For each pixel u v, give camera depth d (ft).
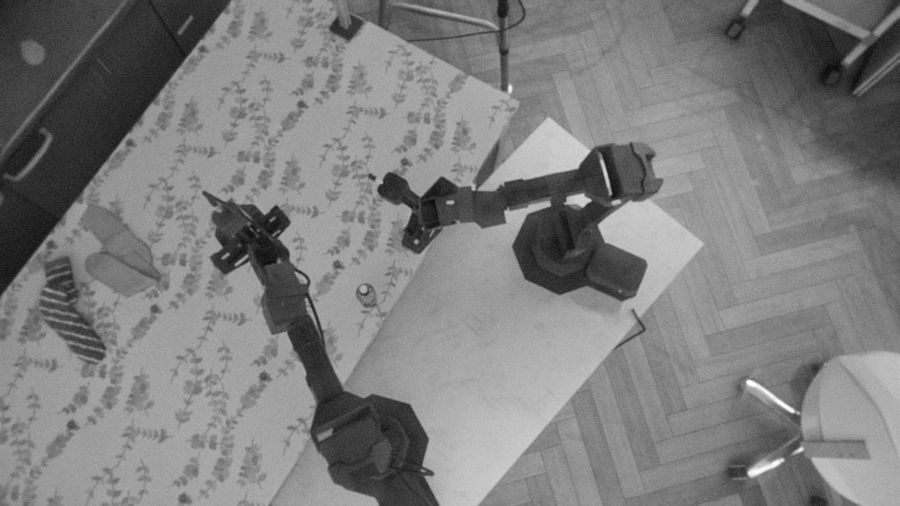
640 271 4.960
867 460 4.898
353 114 5.152
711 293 7.554
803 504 7.000
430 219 3.969
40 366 4.658
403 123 5.137
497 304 5.071
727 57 8.301
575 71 8.237
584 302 5.080
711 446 7.139
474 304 5.070
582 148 5.394
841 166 7.950
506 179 5.323
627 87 8.188
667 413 7.221
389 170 5.040
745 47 8.337
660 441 7.148
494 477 4.760
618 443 7.139
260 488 4.468
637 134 8.033
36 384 4.627
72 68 4.992
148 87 5.992
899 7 6.912
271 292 3.636
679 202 7.822
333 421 3.428
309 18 5.358
